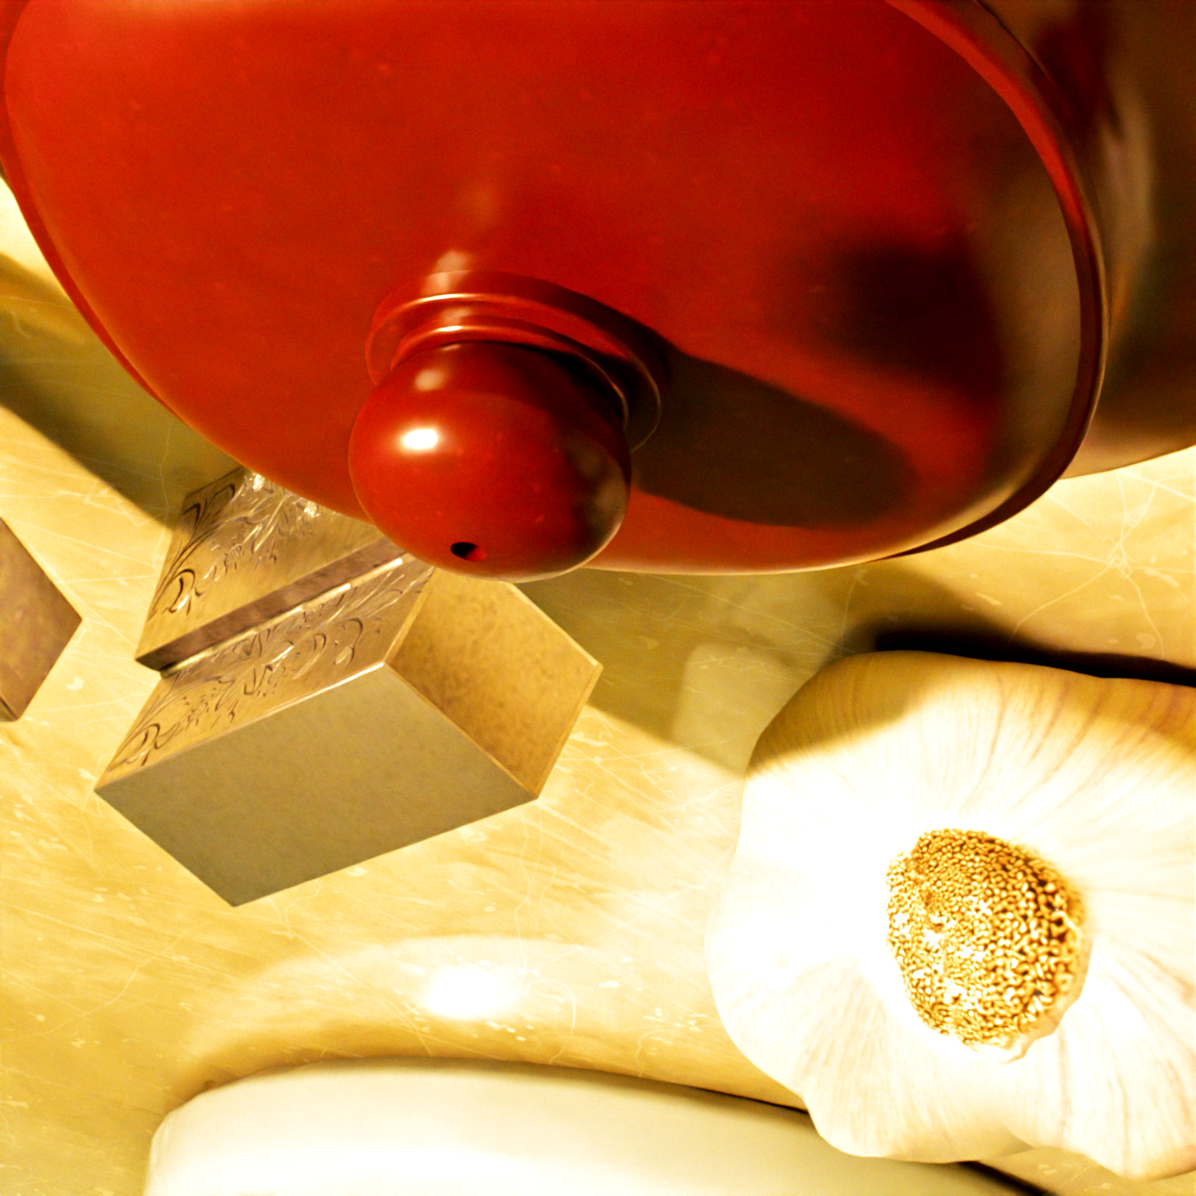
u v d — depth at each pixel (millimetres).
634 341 170
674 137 157
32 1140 564
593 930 427
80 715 402
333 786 308
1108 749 317
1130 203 174
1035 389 175
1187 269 183
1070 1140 316
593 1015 454
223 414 189
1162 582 321
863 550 189
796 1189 462
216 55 160
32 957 482
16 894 460
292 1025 483
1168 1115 306
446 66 157
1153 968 305
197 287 177
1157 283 183
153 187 170
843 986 321
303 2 156
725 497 184
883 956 319
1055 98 159
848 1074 324
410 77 158
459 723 292
